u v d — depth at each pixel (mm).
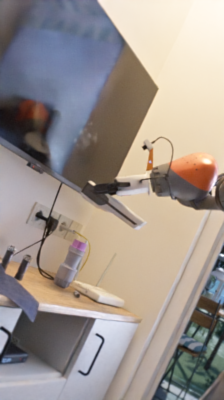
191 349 2462
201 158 1394
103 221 1895
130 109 1675
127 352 1695
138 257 1788
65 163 1466
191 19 2005
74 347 1370
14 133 1233
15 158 1439
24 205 1552
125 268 1797
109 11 1565
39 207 1616
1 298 962
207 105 1852
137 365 1697
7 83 1150
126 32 1690
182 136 1859
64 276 1501
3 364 1196
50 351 1395
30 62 1190
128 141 1740
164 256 1746
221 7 1959
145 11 1743
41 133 1323
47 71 1254
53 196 1669
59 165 1444
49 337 1410
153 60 1915
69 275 1505
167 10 1870
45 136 1342
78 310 1260
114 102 1575
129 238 1826
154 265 1752
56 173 1446
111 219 1883
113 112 1591
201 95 1876
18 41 1130
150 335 1697
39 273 1600
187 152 1830
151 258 1765
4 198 1459
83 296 1548
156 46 1896
